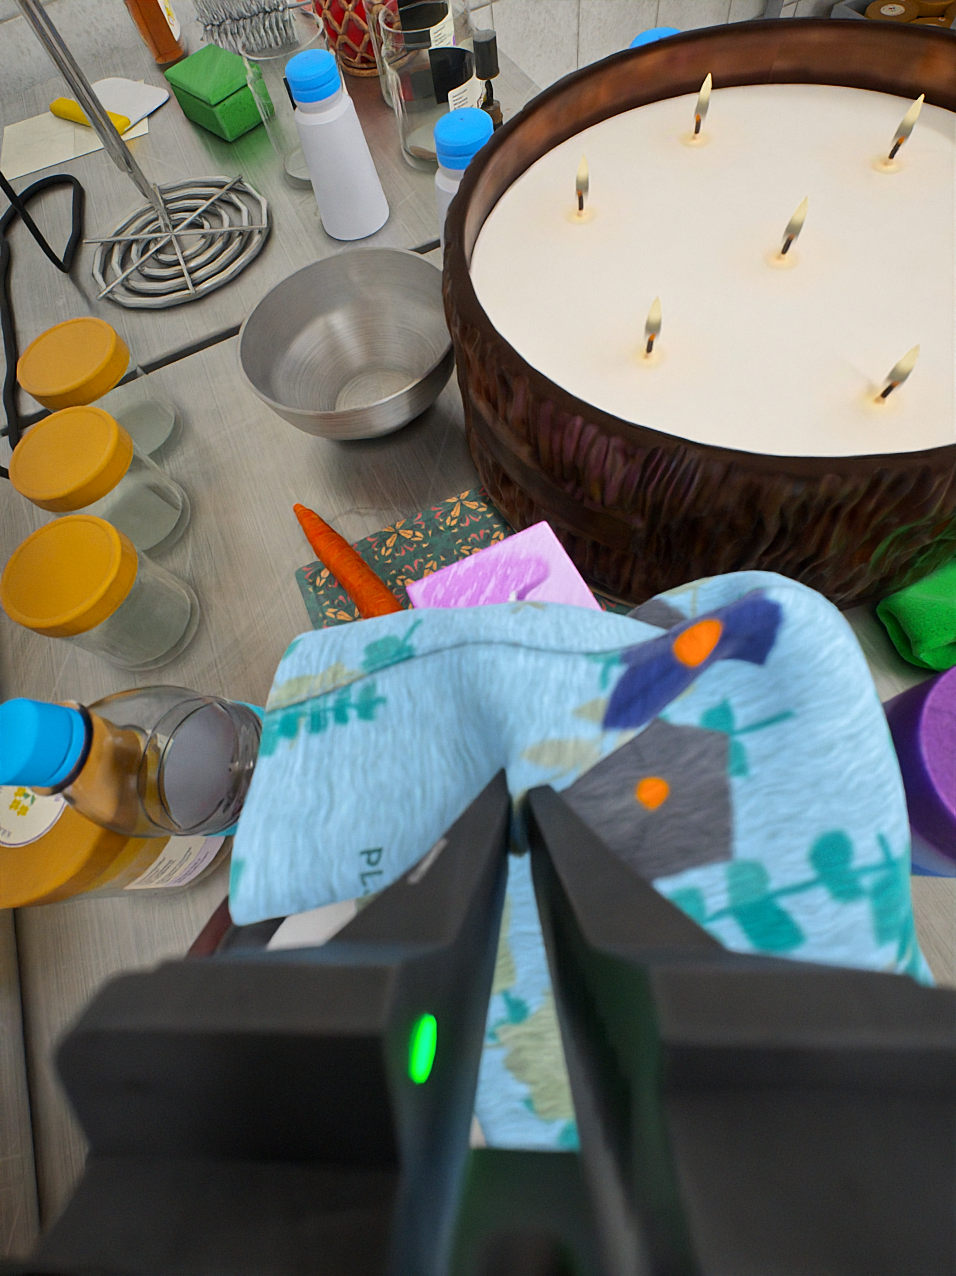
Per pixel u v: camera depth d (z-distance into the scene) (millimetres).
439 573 234
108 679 353
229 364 450
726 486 210
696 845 125
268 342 383
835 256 271
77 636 369
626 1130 53
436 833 123
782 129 312
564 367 264
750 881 119
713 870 123
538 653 131
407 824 124
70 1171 257
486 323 243
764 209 289
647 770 131
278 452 407
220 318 473
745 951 61
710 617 118
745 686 129
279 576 366
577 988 74
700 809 126
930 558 260
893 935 109
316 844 125
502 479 305
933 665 279
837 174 293
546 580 226
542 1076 133
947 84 295
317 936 161
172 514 398
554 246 298
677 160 313
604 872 80
